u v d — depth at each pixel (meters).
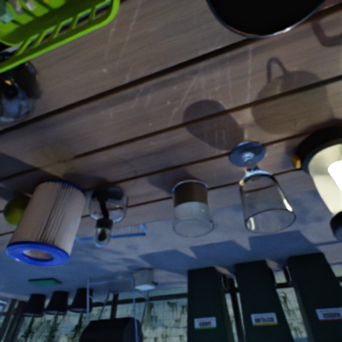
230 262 2.807
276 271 3.063
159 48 0.284
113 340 2.611
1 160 0.427
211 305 2.614
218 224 2.101
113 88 0.340
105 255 2.615
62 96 0.331
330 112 0.355
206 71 0.306
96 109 0.347
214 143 0.400
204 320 2.539
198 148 0.408
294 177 0.471
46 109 0.347
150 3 0.250
